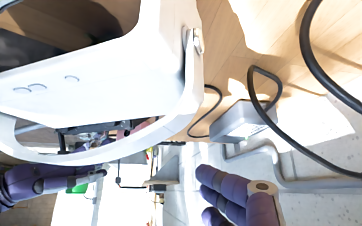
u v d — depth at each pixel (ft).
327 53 0.853
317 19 0.687
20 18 0.450
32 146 17.070
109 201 15.414
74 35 0.345
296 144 0.668
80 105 0.454
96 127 0.906
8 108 0.478
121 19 0.313
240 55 0.874
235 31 0.744
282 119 1.590
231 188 0.414
